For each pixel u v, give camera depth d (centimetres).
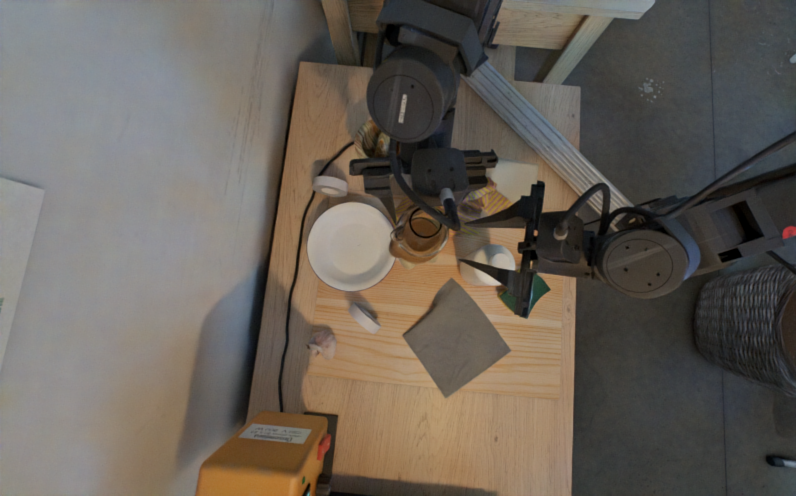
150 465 42.8
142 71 35.6
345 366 65.0
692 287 147.4
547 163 71.0
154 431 42.9
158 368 42.5
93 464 34.2
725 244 29.9
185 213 44.9
